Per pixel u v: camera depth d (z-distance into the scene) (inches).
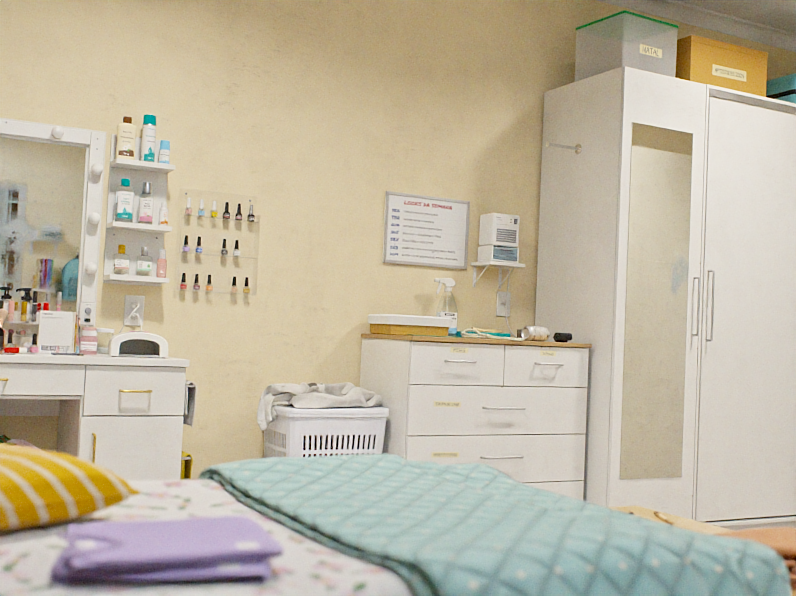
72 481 59.24
